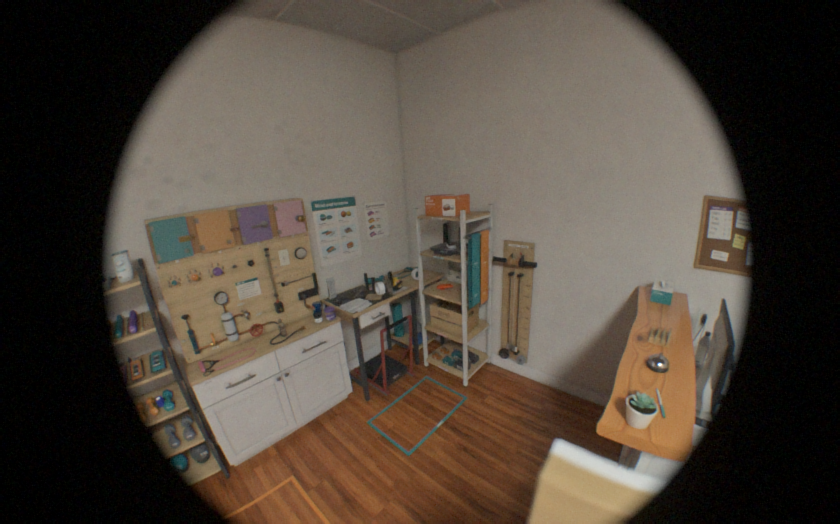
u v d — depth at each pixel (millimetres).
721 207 1354
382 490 1614
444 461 1798
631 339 1184
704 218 1430
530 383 2474
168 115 1420
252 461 1786
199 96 1531
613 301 1919
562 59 1726
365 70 2401
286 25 1823
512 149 2134
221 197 1752
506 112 2085
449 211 2197
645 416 708
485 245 2245
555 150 1930
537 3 1700
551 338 2311
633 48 1432
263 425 1812
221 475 1641
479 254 2190
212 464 1602
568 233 2020
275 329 2036
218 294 1680
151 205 1450
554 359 2337
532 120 1976
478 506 1487
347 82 2295
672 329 1218
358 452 1890
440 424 2107
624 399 860
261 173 1922
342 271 2566
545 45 1765
